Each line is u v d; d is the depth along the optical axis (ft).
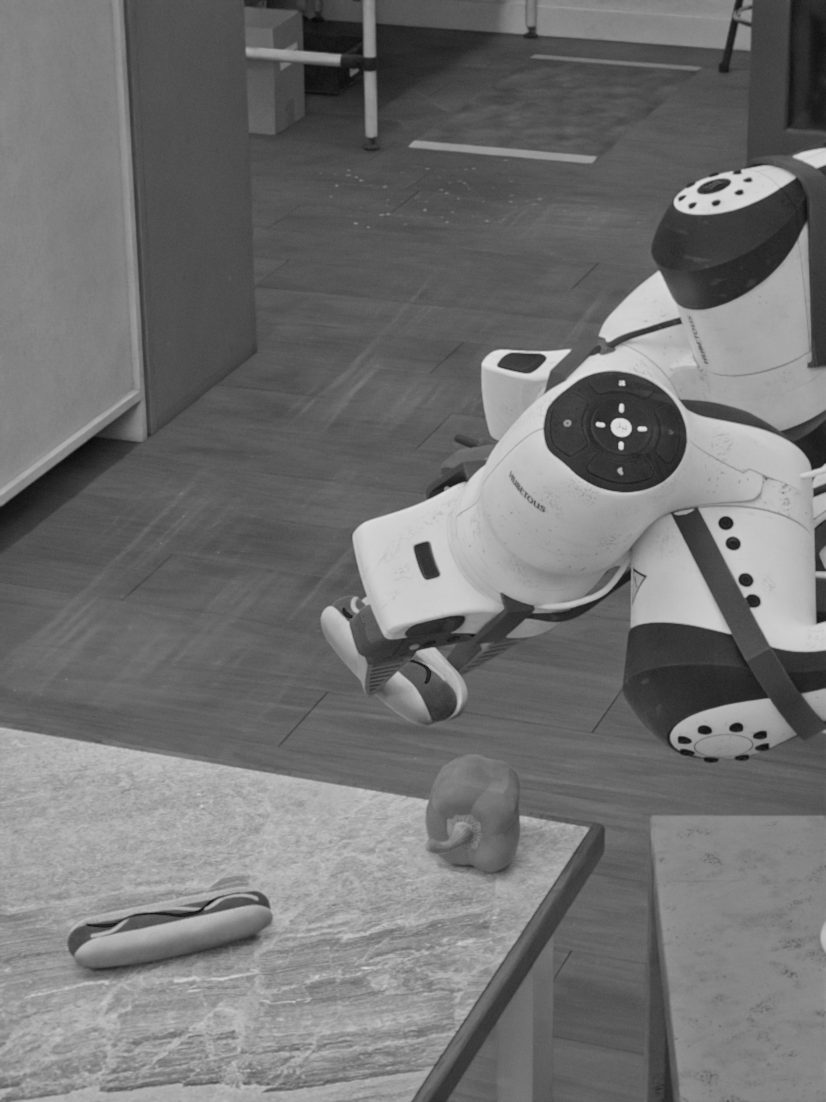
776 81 12.674
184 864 7.064
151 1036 6.363
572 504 4.683
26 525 15.288
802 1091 6.698
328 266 19.339
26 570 14.742
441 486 5.204
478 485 4.973
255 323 17.687
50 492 15.710
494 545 4.911
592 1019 10.814
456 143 22.090
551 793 12.456
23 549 14.992
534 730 13.008
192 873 7.023
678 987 7.117
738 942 7.308
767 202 5.943
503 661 13.674
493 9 25.397
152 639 13.955
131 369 16.200
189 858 7.091
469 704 13.259
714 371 6.118
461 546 4.988
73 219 15.288
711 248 5.924
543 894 6.906
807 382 6.081
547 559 4.825
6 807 7.346
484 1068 10.524
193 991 6.531
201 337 16.952
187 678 13.553
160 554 14.907
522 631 5.093
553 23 25.245
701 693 4.703
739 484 4.800
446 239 19.860
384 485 15.735
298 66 22.682
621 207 20.501
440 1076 6.213
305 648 13.837
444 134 22.334
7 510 15.483
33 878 7.012
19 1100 6.144
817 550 7.035
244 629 14.046
